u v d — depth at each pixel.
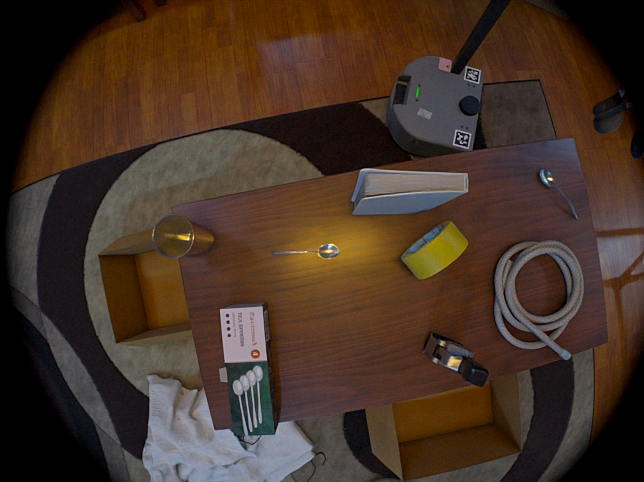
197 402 1.032
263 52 1.161
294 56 1.160
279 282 0.568
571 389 1.094
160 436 0.982
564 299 0.565
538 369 1.099
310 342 0.563
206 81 1.157
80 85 1.161
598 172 1.139
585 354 1.100
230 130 1.140
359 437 1.090
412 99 0.979
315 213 0.573
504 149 0.577
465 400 1.091
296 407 0.558
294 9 1.169
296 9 1.169
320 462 1.086
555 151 0.577
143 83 1.158
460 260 0.569
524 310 0.551
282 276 0.568
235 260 0.570
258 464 1.056
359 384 0.560
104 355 1.104
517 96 1.144
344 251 0.570
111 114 1.153
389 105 1.044
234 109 1.151
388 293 0.566
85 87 1.160
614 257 1.124
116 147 1.147
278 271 0.569
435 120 0.976
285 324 0.564
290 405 0.558
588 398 1.091
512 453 0.880
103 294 1.114
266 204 0.574
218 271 0.569
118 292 0.981
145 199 1.129
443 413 1.089
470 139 0.974
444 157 0.577
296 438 1.058
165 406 1.010
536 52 1.161
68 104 1.157
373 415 1.003
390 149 1.135
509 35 1.164
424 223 0.572
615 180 1.137
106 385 1.099
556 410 1.091
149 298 1.109
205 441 0.942
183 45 1.165
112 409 1.095
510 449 0.902
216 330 0.564
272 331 0.564
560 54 1.162
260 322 0.523
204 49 1.163
